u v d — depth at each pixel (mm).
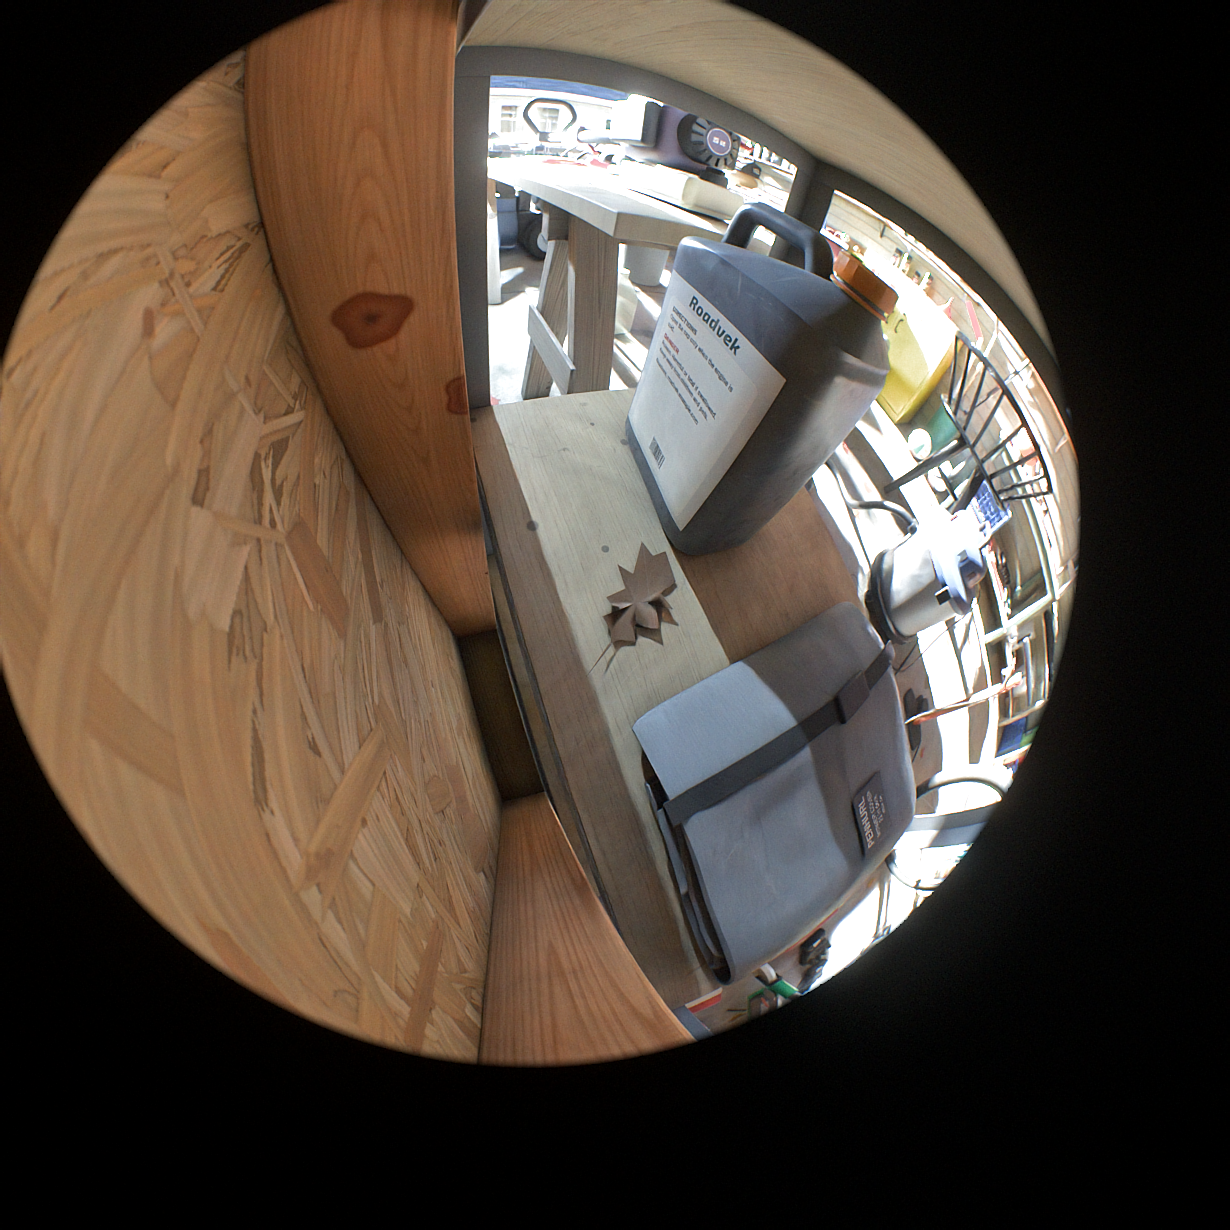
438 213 115
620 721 251
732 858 139
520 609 298
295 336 142
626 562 324
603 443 396
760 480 216
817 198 185
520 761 605
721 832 153
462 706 499
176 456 57
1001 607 521
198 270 53
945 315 699
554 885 195
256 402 103
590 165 849
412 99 60
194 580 59
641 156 362
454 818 213
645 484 361
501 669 705
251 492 96
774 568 325
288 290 119
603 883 172
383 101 56
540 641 285
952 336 713
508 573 314
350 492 221
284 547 115
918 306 893
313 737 92
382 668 197
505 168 602
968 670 585
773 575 321
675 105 128
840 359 124
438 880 120
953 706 343
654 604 299
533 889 193
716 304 191
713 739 203
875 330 111
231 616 72
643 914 148
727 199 334
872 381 133
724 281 175
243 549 86
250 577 87
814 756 172
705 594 310
